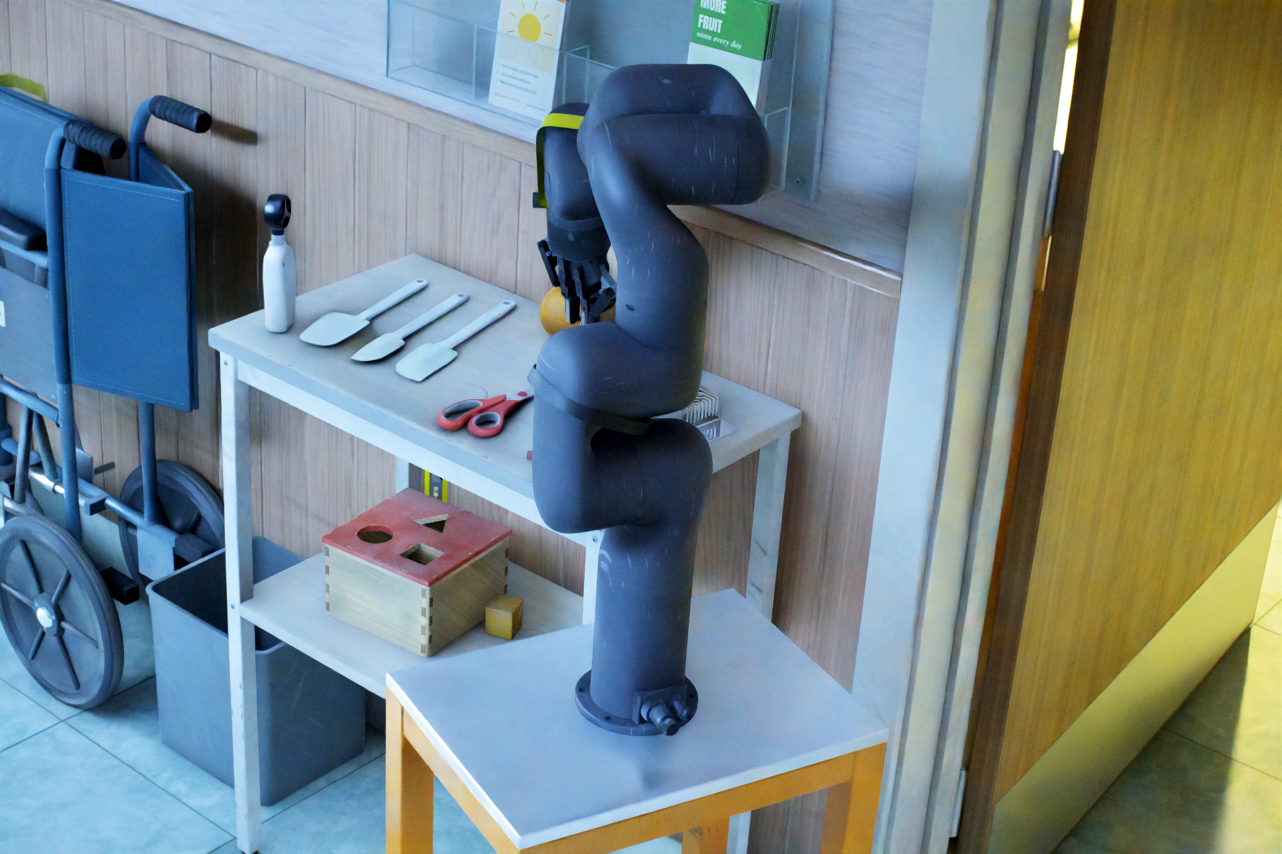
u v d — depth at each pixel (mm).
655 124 2043
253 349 2666
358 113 2958
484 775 2142
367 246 3029
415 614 2766
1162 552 3147
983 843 2870
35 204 3153
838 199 2494
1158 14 2486
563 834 2084
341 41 2949
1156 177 2641
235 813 3152
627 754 2187
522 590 2944
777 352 2611
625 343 2048
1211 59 2689
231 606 2881
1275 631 3756
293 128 3054
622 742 2205
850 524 2620
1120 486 2883
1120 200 2557
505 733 2207
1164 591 3219
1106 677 3102
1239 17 2735
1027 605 2712
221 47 3098
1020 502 2661
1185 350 2947
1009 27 2293
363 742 3293
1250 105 2878
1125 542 2978
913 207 2411
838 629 2684
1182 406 3012
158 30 3180
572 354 2031
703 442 2136
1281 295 3282
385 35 2890
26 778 3189
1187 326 2923
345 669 2762
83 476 3537
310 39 2988
